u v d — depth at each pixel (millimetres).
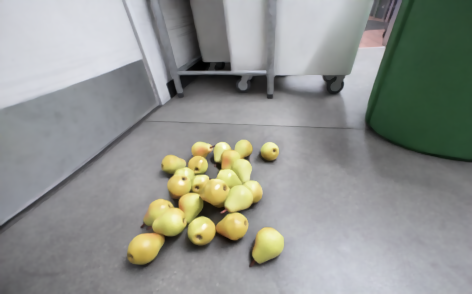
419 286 418
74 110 737
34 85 628
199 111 1139
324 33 1030
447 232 505
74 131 741
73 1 728
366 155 755
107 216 591
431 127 684
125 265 477
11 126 584
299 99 1204
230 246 499
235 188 517
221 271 454
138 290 434
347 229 520
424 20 614
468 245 480
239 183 629
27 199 628
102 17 832
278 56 1133
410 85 686
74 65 732
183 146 864
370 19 4478
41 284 460
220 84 1500
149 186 681
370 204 578
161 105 1237
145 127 1019
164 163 684
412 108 702
